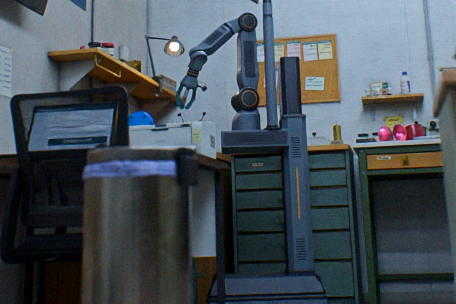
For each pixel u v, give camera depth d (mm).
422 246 4588
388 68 4902
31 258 2738
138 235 1762
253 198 4407
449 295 4481
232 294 3294
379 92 4797
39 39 3650
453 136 1529
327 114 4909
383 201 4700
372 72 4917
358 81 4921
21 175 2722
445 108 1688
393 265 4595
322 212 4306
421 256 4575
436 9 4933
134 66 4483
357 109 4877
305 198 3513
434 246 4573
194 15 5275
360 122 4852
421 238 4600
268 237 4334
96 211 1806
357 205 4727
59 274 3420
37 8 3446
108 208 1788
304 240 3464
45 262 2830
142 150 1820
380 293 4563
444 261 4541
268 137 3515
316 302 3283
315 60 5003
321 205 4317
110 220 1779
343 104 4903
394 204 4682
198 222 3171
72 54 3708
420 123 4773
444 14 4914
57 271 3425
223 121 5040
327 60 4986
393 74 4885
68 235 2630
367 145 4131
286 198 3533
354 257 4209
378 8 5015
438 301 4485
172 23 5294
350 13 5046
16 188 2694
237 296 3297
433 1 4951
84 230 1844
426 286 4527
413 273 4560
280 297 3286
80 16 4167
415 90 4831
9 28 3368
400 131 4263
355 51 4975
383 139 4288
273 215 4359
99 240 1781
